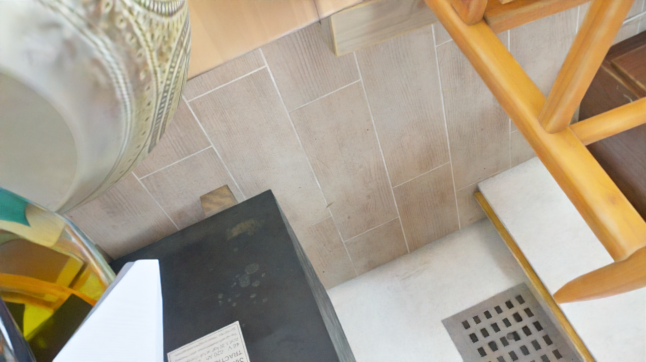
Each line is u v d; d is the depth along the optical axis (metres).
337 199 1.719
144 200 1.469
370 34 1.042
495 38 0.690
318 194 1.674
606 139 1.720
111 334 0.073
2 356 0.072
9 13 0.162
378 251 1.987
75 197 0.208
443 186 1.847
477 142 1.747
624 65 1.532
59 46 0.173
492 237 2.005
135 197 1.452
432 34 1.399
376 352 1.870
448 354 1.805
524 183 1.855
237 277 1.354
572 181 0.585
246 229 1.432
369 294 1.999
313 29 1.279
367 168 1.665
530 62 1.580
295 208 1.684
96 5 0.182
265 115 1.405
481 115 1.666
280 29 0.358
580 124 0.622
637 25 1.617
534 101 0.635
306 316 1.246
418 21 1.056
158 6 0.205
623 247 0.542
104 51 0.187
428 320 1.888
